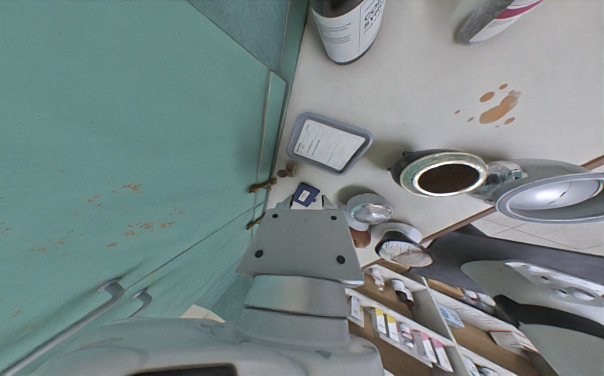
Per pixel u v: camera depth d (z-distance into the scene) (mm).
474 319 973
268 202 505
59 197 101
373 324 771
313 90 248
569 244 861
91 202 116
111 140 107
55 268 119
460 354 689
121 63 93
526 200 150
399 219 325
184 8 103
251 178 325
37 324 129
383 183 292
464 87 178
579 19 129
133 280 195
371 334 832
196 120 152
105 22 81
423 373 733
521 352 898
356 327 847
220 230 332
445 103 192
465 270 370
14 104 72
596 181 128
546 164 144
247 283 934
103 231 134
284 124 308
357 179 311
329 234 102
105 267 154
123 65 94
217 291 705
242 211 380
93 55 83
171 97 124
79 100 87
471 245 337
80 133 94
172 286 285
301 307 56
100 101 94
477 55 161
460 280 409
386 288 1128
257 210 461
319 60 221
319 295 61
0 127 72
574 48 137
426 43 171
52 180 94
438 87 187
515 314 262
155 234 185
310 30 206
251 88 191
